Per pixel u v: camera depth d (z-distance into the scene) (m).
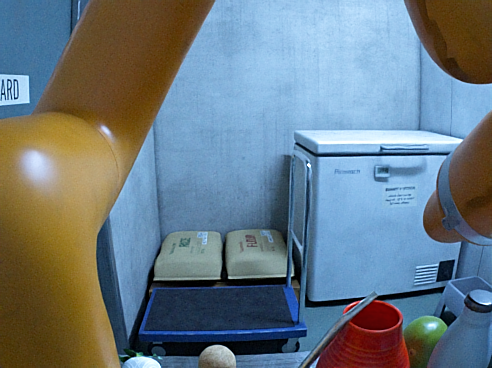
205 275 1.929
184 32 0.230
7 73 0.777
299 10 2.229
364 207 1.788
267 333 1.457
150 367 0.341
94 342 0.139
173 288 1.818
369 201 1.783
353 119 2.392
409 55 2.313
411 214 1.809
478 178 0.181
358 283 1.877
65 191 0.130
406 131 2.210
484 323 0.219
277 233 2.336
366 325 0.329
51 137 0.141
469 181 0.192
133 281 1.701
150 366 0.342
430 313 1.747
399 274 1.880
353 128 2.404
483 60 0.139
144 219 2.018
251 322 1.518
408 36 2.285
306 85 2.333
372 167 1.747
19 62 0.833
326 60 2.304
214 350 0.359
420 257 1.866
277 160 2.428
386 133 2.072
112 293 1.390
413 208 1.803
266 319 1.537
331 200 1.772
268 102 2.346
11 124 0.127
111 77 0.219
